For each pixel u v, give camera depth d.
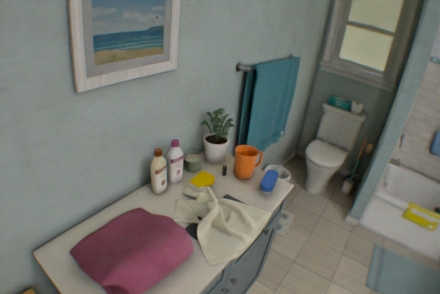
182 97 1.129
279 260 1.846
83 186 0.870
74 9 0.587
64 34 0.613
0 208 0.629
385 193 1.985
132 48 0.805
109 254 0.757
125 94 0.875
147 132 1.039
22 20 0.506
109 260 0.711
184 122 1.210
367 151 2.093
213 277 0.785
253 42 1.419
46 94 0.642
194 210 1.008
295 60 1.797
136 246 0.733
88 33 0.658
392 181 2.463
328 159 2.273
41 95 0.630
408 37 1.957
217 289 0.935
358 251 1.950
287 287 1.652
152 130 1.058
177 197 1.081
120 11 0.708
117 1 0.684
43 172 0.719
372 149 2.586
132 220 0.904
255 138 1.694
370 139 2.562
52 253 0.762
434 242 1.808
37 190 0.720
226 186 1.176
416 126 2.213
